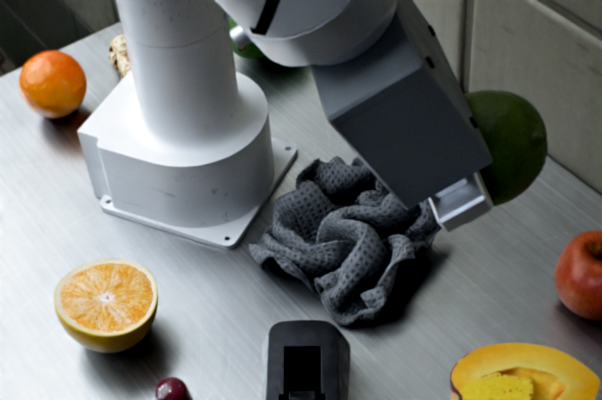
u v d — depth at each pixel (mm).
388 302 826
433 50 528
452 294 828
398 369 783
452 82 530
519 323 804
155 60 793
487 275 838
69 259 879
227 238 881
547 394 724
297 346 744
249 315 827
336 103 476
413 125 486
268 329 816
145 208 889
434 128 490
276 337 747
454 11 953
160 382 764
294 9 444
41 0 2053
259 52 1007
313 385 767
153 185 862
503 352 742
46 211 920
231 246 873
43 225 908
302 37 458
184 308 836
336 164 889
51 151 973
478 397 718
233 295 842
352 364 788
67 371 800
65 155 968
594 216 874
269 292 841
